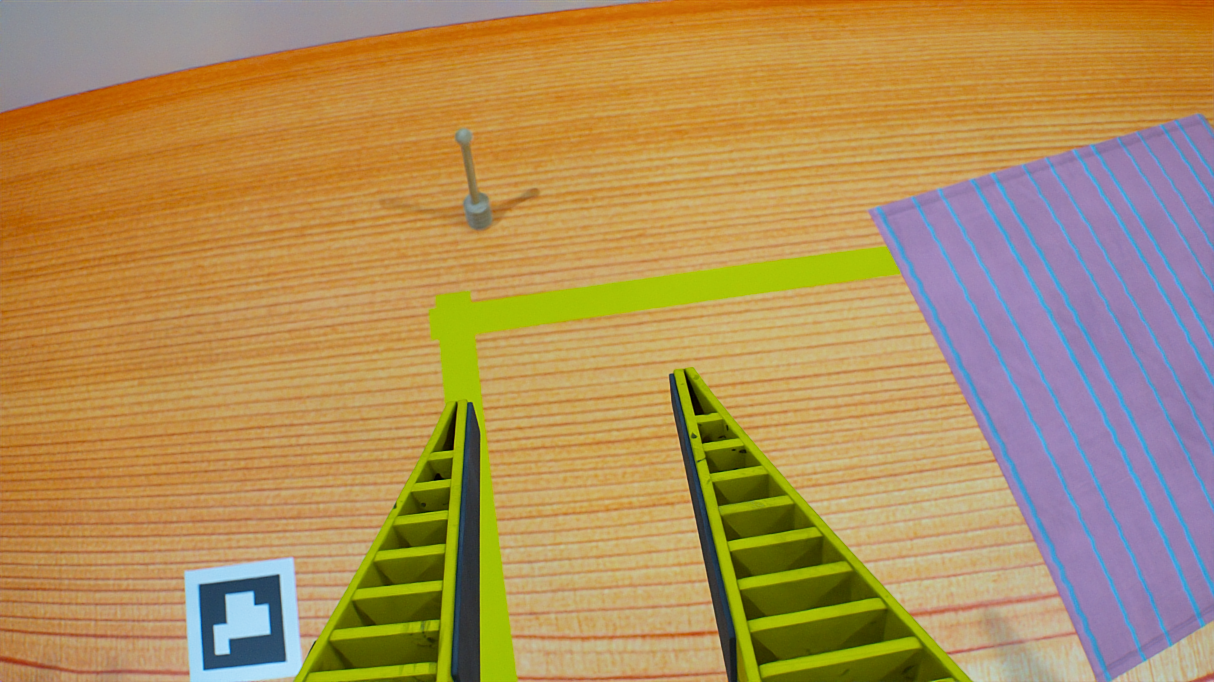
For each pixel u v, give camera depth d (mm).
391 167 775
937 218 749
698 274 727
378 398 683
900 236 741
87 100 821
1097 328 703
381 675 134
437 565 157
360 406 680
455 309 715
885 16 853
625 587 622
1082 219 749
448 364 694
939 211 752
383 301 719
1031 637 599
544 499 649
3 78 781
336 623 144
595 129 790
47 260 741
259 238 746
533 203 757
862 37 840
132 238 748
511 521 642
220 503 647
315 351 700
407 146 785
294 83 820
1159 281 722
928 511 642
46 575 620
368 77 820
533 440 668
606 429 672
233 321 712
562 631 609
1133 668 585
